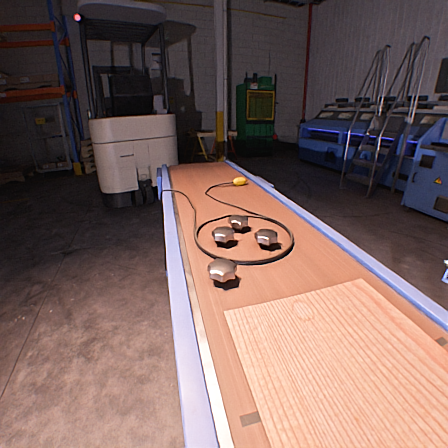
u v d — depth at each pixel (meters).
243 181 1.035
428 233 2.146
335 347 0.300
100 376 0.967
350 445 0.193
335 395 0.240
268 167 5.023
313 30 6.089
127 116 2.357
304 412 0.226
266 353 0.300
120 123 2.329
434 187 2.291
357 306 0.368
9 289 1.486
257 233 0.559
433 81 3.578
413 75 3.878
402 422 0.205
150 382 0.954
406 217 2.528
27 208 3.030
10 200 3.397
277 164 5.328
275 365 0.282
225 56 4.500
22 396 0.848
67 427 0.760
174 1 4.920
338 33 5.309
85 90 5.136
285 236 0.612
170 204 0.834
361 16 4.598
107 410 0.832
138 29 2.647
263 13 5.545
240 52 5.878
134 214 2.754
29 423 0.757
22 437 0.710
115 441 0.731
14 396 0.844
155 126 2.529
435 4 3.233
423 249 1.877
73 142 4.578
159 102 2.658
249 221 0.702
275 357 0.293
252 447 0.200
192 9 5.107
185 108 6.069
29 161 5.318
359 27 4.727
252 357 0.295
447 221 2.215
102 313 1.333
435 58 3.459
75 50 4.724
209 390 0.263
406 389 0.235
